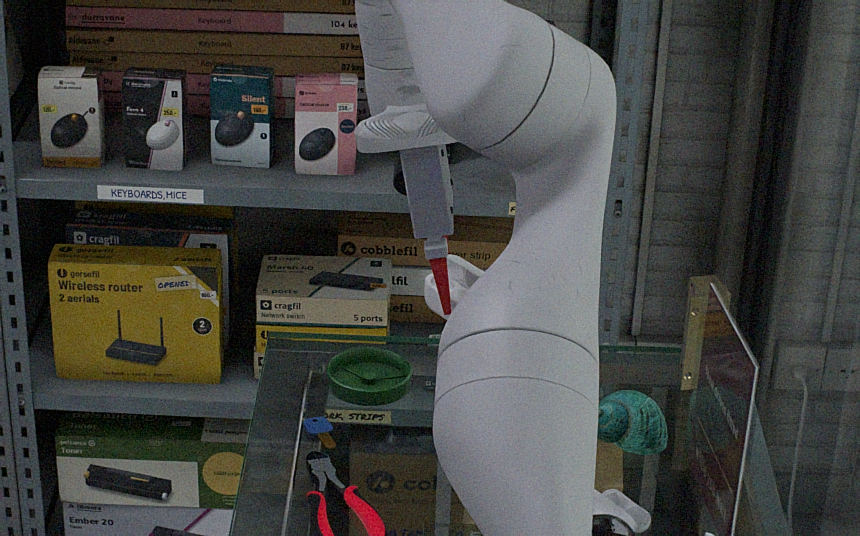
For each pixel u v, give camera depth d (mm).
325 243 3021
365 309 2636
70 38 2637
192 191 2485
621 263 2523
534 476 937
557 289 1002
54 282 2604
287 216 2998
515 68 1062
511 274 1011
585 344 995
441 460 986
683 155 2935
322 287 2655
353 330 2656
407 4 1186
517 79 1063
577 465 952
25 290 2922
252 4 2622
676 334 3090
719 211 2972
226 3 2621
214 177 2509
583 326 1000
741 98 2791
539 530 927
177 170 2523
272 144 2541
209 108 2696
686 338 1766
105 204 2781
